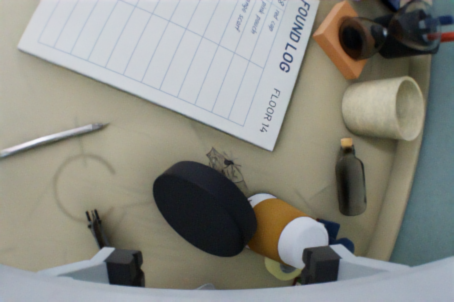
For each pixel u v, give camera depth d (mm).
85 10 234
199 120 296
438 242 349
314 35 354
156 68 271
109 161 274
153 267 302
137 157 286
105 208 276
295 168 366
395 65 442
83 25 236
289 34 329
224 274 339
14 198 234
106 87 266
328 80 377
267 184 351
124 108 276
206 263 328
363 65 375
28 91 232
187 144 306
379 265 80
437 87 412
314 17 343
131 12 254
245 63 309
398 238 417
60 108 248
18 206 236
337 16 349
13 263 234
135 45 260
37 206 245
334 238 380
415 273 55
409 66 459
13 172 232
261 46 315
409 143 431
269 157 349
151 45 266
